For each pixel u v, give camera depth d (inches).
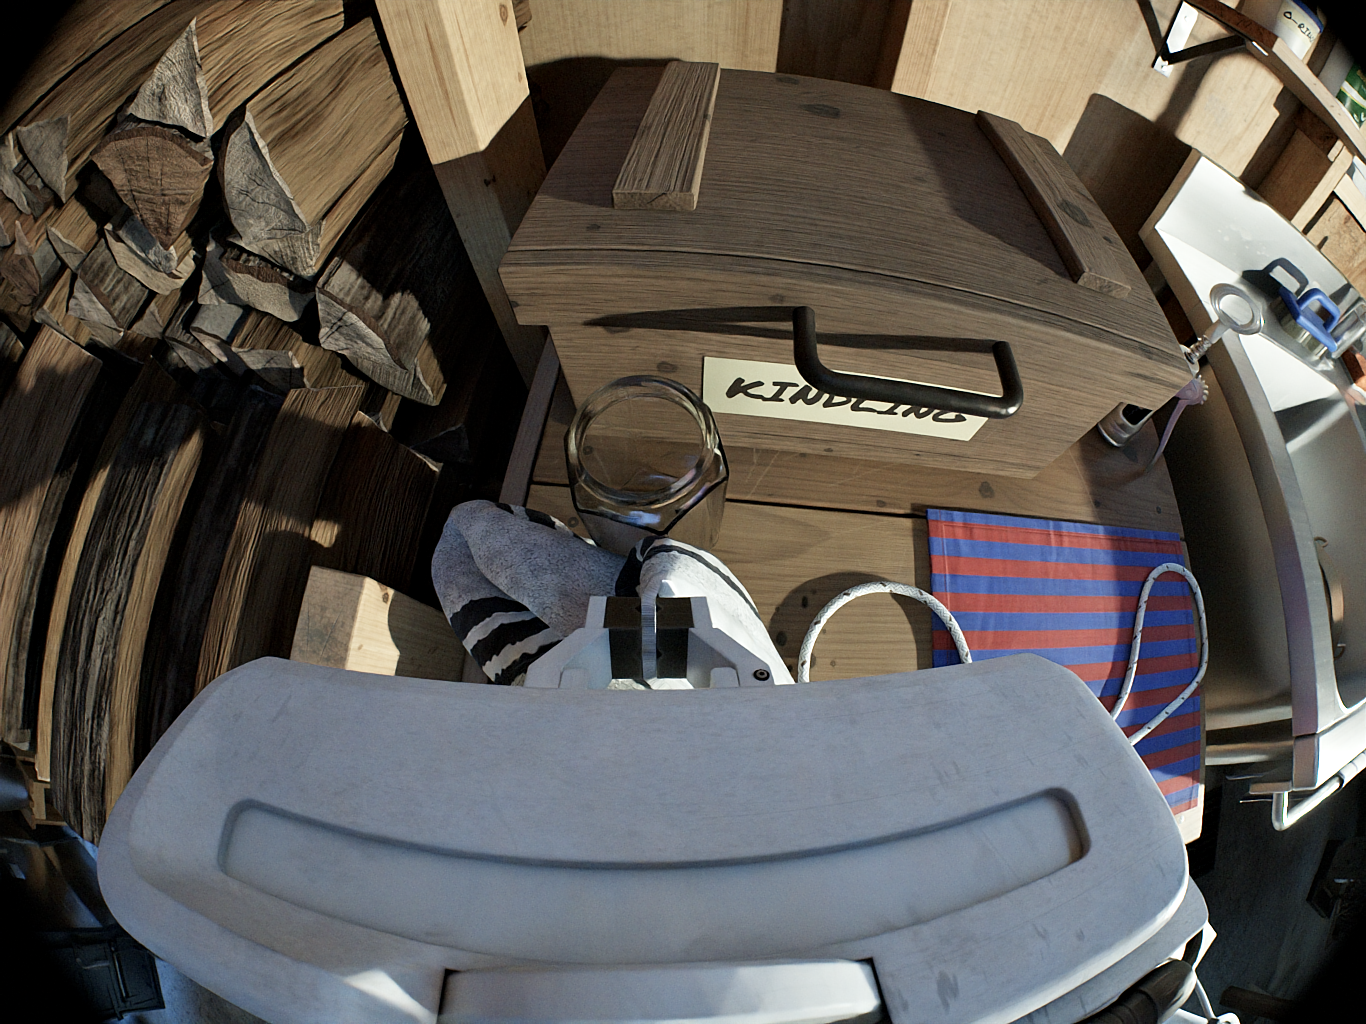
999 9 11.36
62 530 7.12
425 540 13.02
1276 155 9.61
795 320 7.24
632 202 7.33
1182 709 9.46
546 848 2.28
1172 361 6.60
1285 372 13.31
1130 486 12.61
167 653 7.73
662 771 2.87
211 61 3.22
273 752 2.42
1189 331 20.49
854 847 2.40
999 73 14.15
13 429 5.11
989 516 12.07
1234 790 30.96
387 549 10.87
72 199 5.25
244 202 5.71
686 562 6.77
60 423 6.78
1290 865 22.43
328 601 7.30
